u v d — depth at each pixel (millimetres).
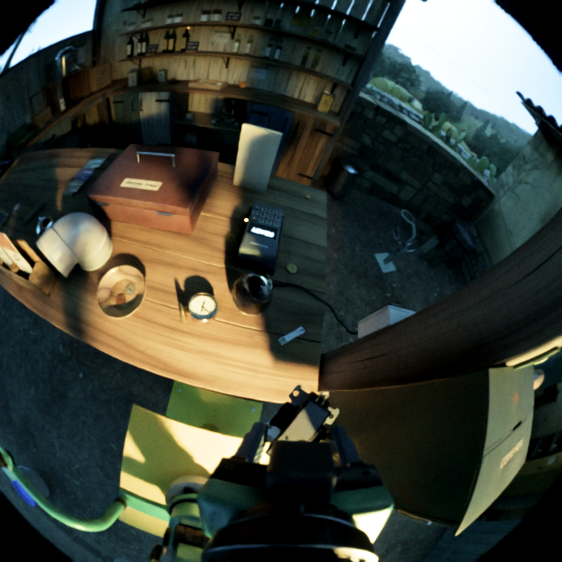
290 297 489
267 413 1133
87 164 519
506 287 111
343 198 2246
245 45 1145
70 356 929
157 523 227
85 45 619
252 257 466
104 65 917
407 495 91
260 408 1127
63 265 284
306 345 445
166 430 382
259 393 377
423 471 95
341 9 716
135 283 409
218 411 1064
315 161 1801
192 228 493
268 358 414
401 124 1568
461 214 2249
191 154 514
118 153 589
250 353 410
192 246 489
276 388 389
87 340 326
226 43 1122
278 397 381
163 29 883
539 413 1171
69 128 952
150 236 473
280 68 1335
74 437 681
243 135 473
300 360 426
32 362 769
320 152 1711
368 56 1030
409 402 150
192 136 1808
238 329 427
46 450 500
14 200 377
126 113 1410
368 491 52
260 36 1061
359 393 228
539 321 70
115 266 416
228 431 1019
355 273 1780
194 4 694
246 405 1118
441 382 125
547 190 851
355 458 89
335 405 269
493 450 56
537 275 78
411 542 550
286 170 1939
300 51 1163
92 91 1045
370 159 2024
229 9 797
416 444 118
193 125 1627
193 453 371
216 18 797
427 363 184
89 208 461
